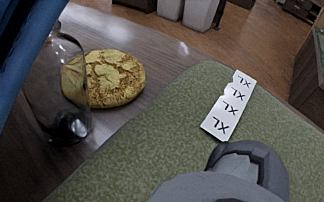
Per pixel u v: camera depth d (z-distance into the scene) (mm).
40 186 125
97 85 159
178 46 214
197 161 117
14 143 145
